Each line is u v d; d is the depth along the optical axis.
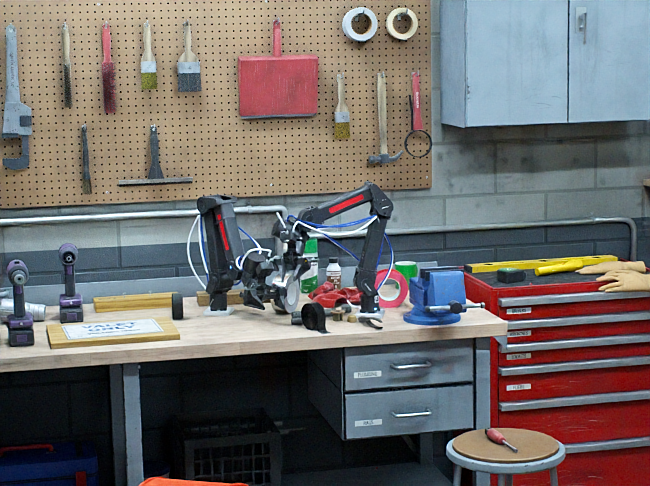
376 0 4.955
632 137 5.281
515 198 5.214
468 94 4.793
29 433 4.940
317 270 4.981
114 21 4.762
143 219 4.912
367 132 5.023
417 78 4.990
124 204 4.889
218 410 4.999
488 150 5.160
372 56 4.983
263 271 4.426
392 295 4.929
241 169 4.941
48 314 4.729
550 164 5.224
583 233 5.298
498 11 4.771
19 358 4.126
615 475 5.000
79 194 4.827
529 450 4.057
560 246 5.285
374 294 4.551
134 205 4.897
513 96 4.831
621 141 5.274
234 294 4.820
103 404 4.984
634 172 5.306
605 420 4.956
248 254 4.492
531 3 4.793
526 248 5.255
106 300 4.758
